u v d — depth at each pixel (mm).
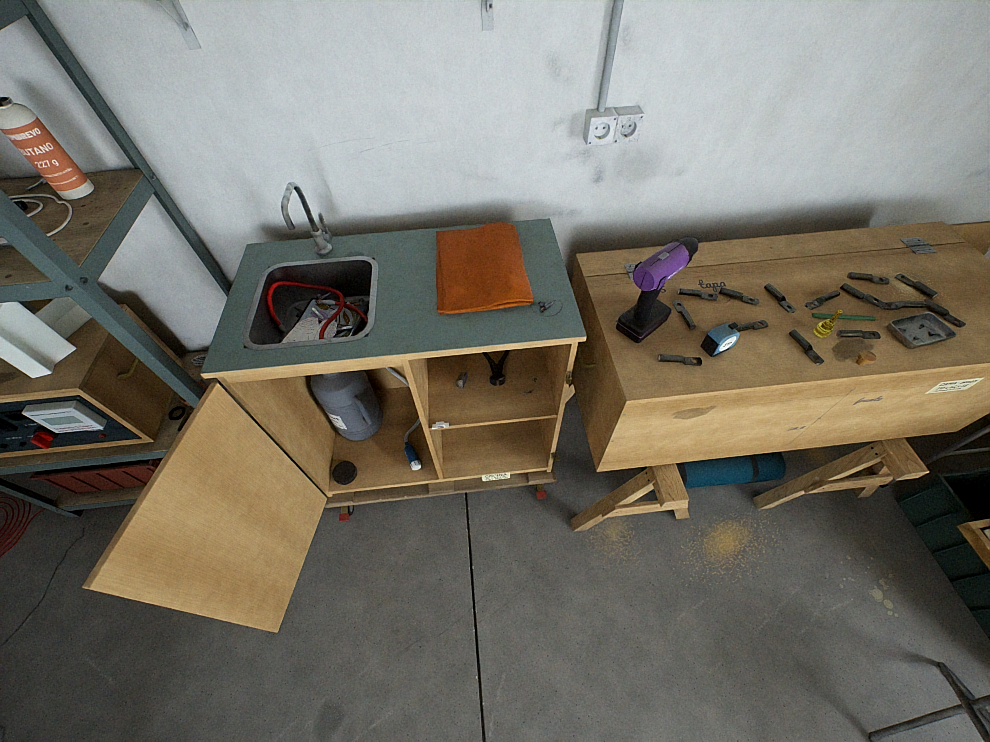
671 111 1075
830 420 1122
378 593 1462
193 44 866
